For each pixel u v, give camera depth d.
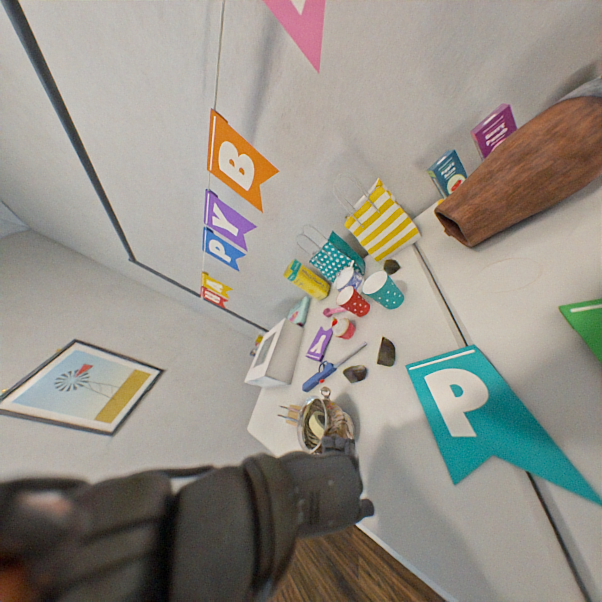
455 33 0.257
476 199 0.213
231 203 0.612
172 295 1.426
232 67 0.346
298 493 0.106
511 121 0.253
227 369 1.523
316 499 0.107
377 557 0.600
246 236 0.722
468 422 0.175
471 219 0.220
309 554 0.801
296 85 0.347
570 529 0.106
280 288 0.968
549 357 0.154
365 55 0.297
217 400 1.367
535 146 0.170
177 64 0.358
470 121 0.328
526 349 0.170
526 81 0.274
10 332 0.878
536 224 0.219
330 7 0.266
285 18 0.173
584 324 0.140
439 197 0.446
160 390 1.177
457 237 0.296
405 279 0.387
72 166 0.632
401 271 0.414
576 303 0.148
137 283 1.371
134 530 0.056
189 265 1.000
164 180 0.596
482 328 0.213
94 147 0.552
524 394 0.156
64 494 0.054
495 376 0.173
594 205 0.178
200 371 1.384
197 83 0.377
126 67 0.378
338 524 0.110
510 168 0.187
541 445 0.131
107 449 0.918
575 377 0.136
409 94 0.321
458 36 0.258
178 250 0.909
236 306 1.291
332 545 0.743
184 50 0.339
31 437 0.786
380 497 0.208
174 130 0.464
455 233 0.298
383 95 0.330
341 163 0.441
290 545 0.079
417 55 0.283
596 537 0.098
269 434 0.531
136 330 1.238
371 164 0.427
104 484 0.060
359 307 0.425
